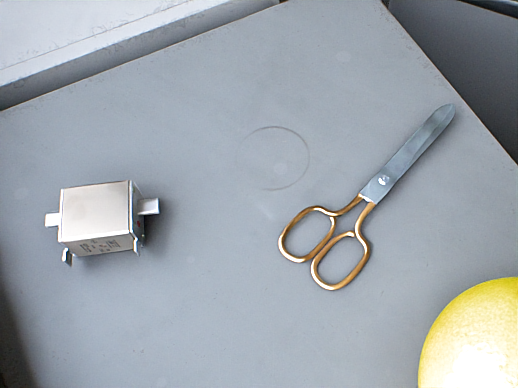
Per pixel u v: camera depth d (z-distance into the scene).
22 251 0.395
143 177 0.427
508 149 1.076
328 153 0.446
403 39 0.506
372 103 0.471
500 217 0.429
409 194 0.434
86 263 0.394
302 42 0.497
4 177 0.421
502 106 0.979
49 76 0.476
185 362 0.367
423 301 0.395
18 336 0.369
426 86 0.483
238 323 0.381
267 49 0.491
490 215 0.429
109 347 0.369
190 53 0.485
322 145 0.449
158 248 0.402
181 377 0.363
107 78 0.468
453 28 0.868
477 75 0.936
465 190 0.438
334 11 0.517
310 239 0.412
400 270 0.405
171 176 0.429
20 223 0.405
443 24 0.868
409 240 0.416
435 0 0.834
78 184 0.421
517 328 0.281
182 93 0.465
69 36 0.486
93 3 0.504
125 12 0.502
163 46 0.517
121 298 0.384
